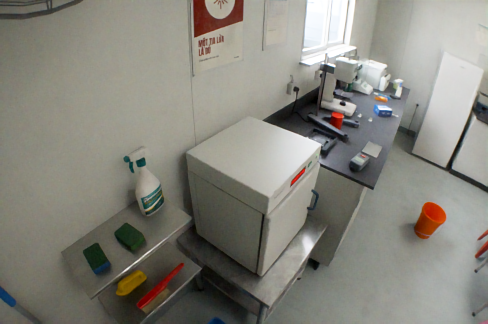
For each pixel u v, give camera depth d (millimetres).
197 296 1614
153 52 785
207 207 1108
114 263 742
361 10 2398
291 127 1656
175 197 1180
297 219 1199
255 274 1146
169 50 833
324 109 1914
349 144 1518
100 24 593
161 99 899
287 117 1770
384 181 2644
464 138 2505
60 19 492
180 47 865
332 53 1980
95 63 637
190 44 895
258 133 1142
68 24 517
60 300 785
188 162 1034
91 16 559
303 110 1876
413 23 2730
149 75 813
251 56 1221
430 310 1419
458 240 1919
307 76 1851
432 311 1409
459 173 2690
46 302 726
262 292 1071
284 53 1458
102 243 800
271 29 1247
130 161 771
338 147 1485
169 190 1128
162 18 749
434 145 2805
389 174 2747
